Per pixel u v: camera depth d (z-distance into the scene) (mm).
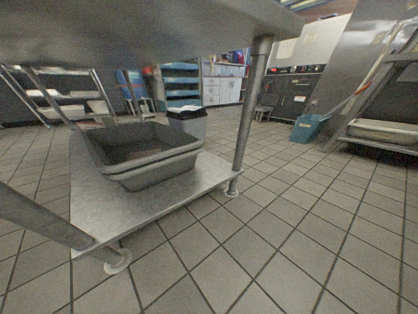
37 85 975
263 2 238
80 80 2149
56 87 2042
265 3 241
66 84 2085
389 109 1302
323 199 777
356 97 1173
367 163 1128
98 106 2177
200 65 2655
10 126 1984
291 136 1517
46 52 518
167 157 522
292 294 427
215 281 455
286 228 622
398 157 1221
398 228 623
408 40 1078
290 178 948
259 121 2212
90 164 720
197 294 427
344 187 867
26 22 261
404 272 478
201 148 595
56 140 1565
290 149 1364
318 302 412
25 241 569
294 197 791
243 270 482
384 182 912
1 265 494
